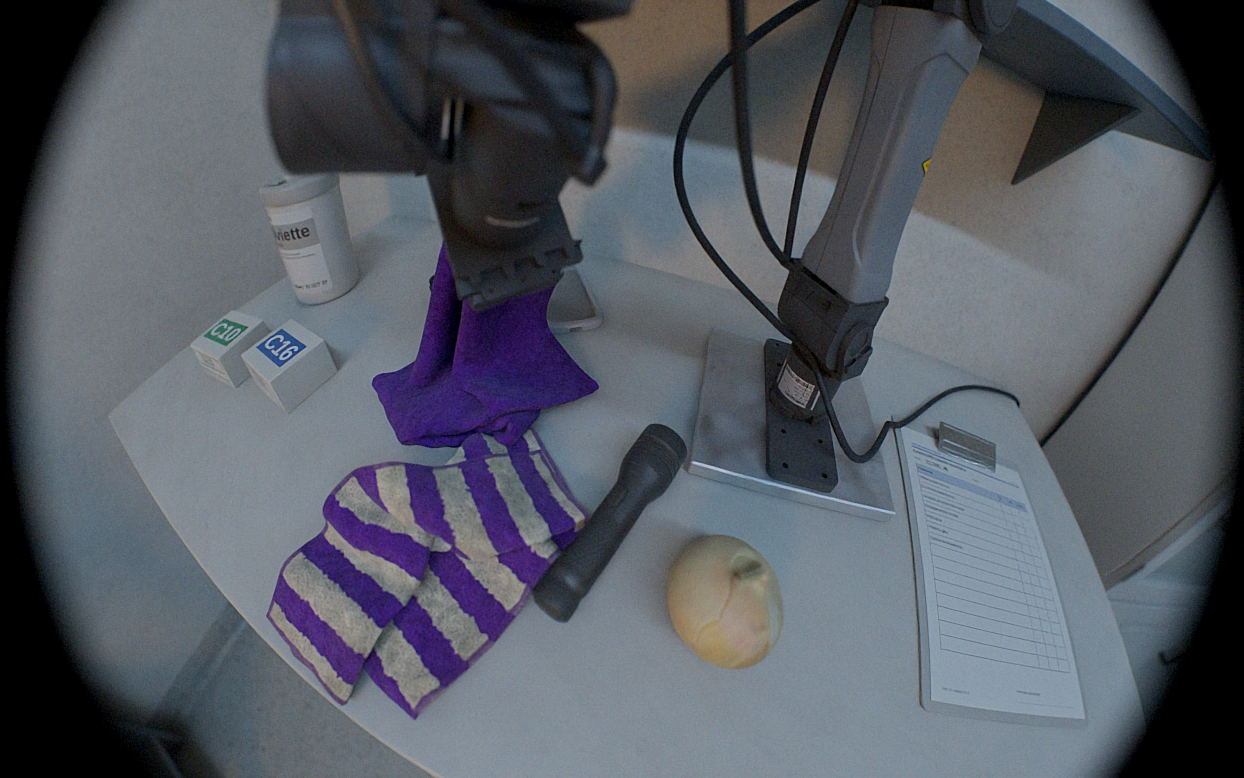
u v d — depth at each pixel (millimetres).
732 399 387
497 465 279
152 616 449
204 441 268
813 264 281
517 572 242
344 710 160
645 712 193
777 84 411
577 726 183
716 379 408
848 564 276
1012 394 480
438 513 226
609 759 171
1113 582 280
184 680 501
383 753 617
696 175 516
